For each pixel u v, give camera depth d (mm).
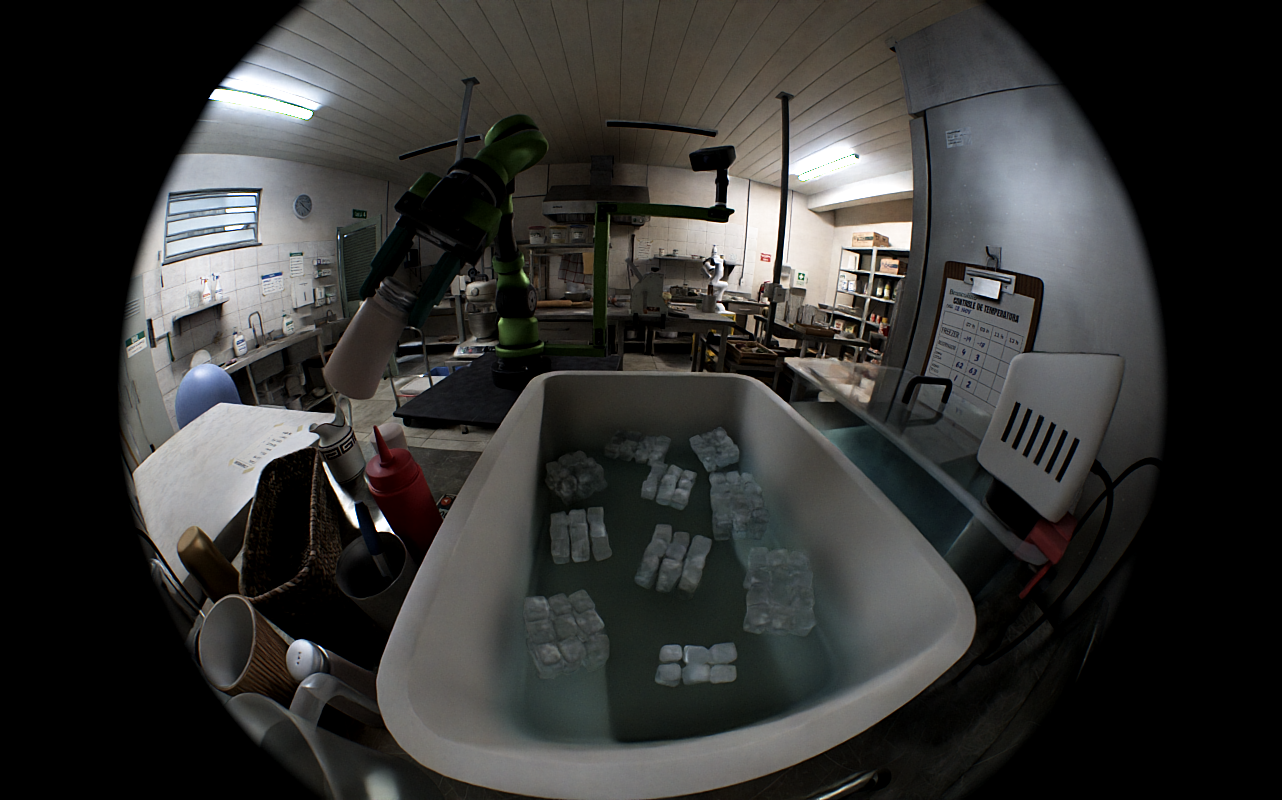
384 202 2784
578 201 3020
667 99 1811
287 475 240
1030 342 209
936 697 94
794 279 4352
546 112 1977
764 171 3289
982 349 313
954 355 380
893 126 1276
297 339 1507
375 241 2277
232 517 152
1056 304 147
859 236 3157
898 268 2578
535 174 3511
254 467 269
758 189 3828
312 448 276
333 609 140
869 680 99
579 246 1900
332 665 73
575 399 414
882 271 2855
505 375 688
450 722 62
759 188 3821
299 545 202
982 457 138
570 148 2950
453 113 1617
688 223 4023
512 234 553
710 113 1988
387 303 180
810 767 85
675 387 423
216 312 681
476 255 236
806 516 262
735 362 2014
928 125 279
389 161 2117
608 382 411
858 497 198
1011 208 183
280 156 779
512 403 633
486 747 50
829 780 66
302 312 1801
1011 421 112
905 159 1687
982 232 266
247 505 196
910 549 136
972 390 339
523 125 212
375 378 194
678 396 429
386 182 2667
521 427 281
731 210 591
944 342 403
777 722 89
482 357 947
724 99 1703
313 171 1343
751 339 2442
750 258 4298
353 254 2287
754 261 4321
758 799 68
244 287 967
